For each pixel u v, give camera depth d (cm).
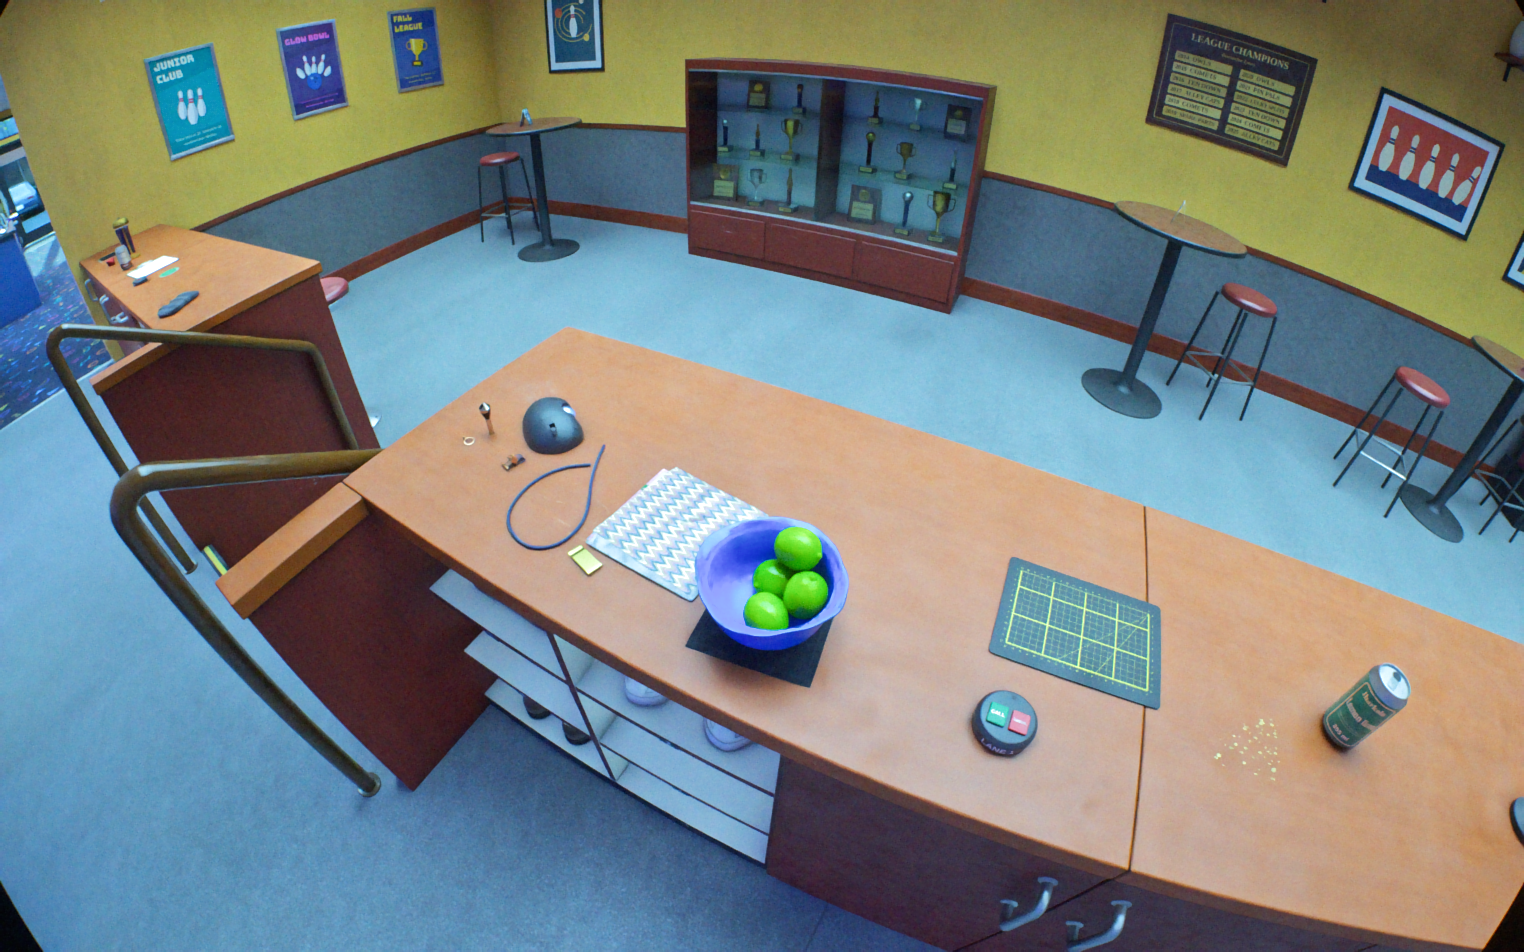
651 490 89.0
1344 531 228.2
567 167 514.3
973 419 291.8
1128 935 55.4
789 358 331.8
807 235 402.6
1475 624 172.8
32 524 154.3
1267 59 234.7
